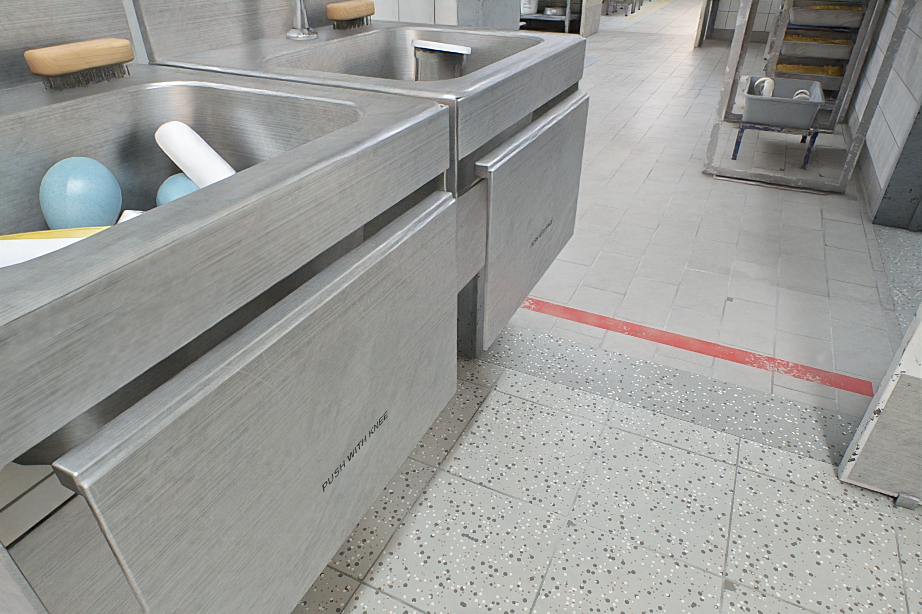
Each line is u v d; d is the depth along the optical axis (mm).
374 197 441
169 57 682
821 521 1192
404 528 1173
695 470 1304
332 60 803
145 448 275
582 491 1253
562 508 1216
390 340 473
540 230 791
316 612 1028
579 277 2029
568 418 1441
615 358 1645
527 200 708
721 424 1426
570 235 958
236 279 332
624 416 1448
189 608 330
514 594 1058
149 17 650
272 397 352
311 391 388
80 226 484
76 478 251
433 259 509
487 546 1140
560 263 2113
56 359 248
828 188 2685
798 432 1405
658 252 2190
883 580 1084
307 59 760
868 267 2100
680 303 1890
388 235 447
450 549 1134
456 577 1085
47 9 558
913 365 1087
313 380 387
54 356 247
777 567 1106
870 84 3261
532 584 1074
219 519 335
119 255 267
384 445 509
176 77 593
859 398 1508
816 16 3557
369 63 878
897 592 1065
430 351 551
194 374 306
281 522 393
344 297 397
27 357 237
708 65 5272
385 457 517
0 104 499
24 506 670
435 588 1066
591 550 1134
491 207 607
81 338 256
